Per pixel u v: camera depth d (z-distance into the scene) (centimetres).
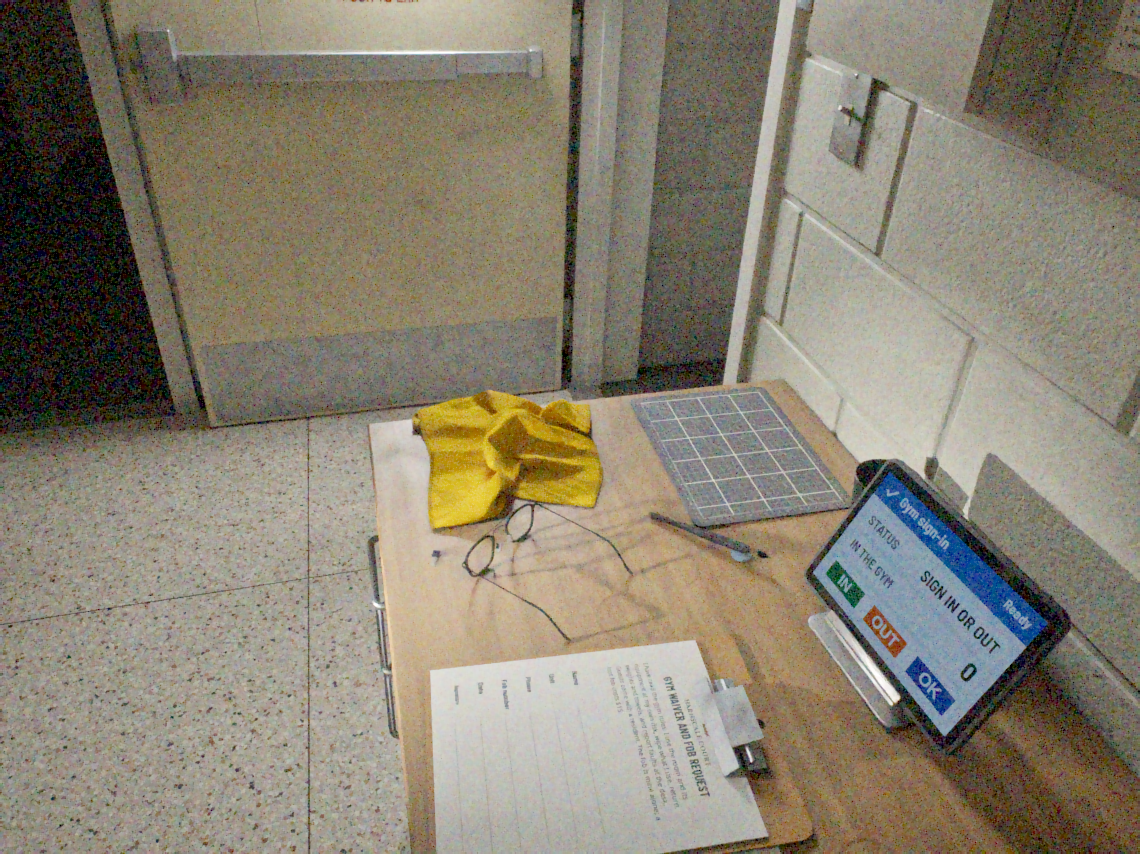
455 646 87.3
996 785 76.8
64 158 411.5
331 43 201.7
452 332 251.2
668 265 269.5
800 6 115.8
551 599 93.5
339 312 238.3
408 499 106.8
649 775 75.3
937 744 77.7
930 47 81.7
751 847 70.4
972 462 95.8
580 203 243.2
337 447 242.2
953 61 78.9
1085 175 77.3
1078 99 76.8
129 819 147.8
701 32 233.0
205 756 158.7
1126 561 77.3
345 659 179.1
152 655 177.7
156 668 174.9
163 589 193.4
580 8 219.3
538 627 90.0
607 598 94.0
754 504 108.6
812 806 74.2
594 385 276.5
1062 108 78.6
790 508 108.3
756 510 107.6
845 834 72.2
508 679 83.5
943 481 101.1
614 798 73.3
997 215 88.0
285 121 208.1
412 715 80.1
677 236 264.8
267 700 169.7
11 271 328.5
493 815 71.5
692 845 70.1
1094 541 80.5
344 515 217.7
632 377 280.9
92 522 211.1
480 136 223.0
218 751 159.7
